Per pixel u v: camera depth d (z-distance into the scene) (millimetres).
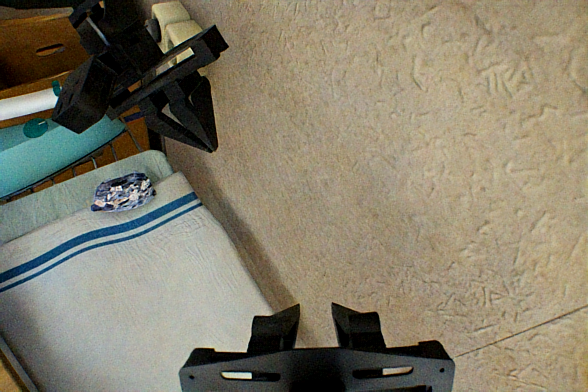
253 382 171
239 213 569
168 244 492
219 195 630
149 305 437
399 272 280
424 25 177
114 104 327
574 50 120
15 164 454
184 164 785
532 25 130
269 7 291
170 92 302
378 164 256
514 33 138
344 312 245
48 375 353
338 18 229
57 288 413
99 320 407
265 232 501
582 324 156
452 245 222
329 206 334
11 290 393
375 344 192
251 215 524
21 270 411
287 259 470
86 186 509
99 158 801
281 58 307
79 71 225
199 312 449
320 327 465
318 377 169
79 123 227
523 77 143
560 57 126
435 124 200
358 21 216
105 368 377
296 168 359
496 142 169
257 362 169
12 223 443
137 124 804
